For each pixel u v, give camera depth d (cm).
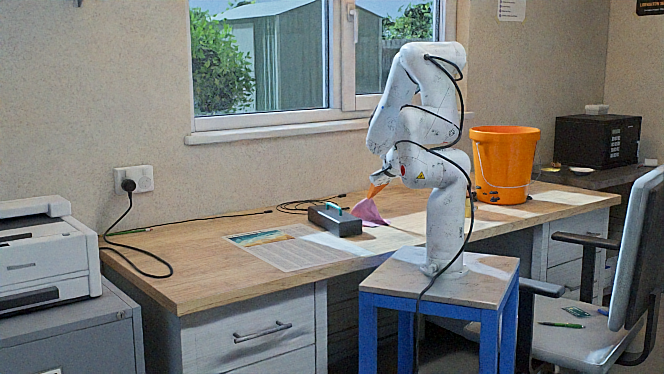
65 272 158.8
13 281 152.0
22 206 173.5
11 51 191.6
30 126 197.7
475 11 304.1
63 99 202.2
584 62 361.3
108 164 213.5
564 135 343.3
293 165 256.7
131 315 158.8
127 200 219.1
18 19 191.4
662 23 345.6
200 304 157.1
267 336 174.7
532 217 230.6
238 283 166.1
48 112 200.2
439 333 312.8
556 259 249.7
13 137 195.4
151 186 219.6
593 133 330.0
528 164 245.6
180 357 160.9
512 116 331.6
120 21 208.8
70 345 151.1
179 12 219.9
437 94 161.2
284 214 237.0
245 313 169.4
